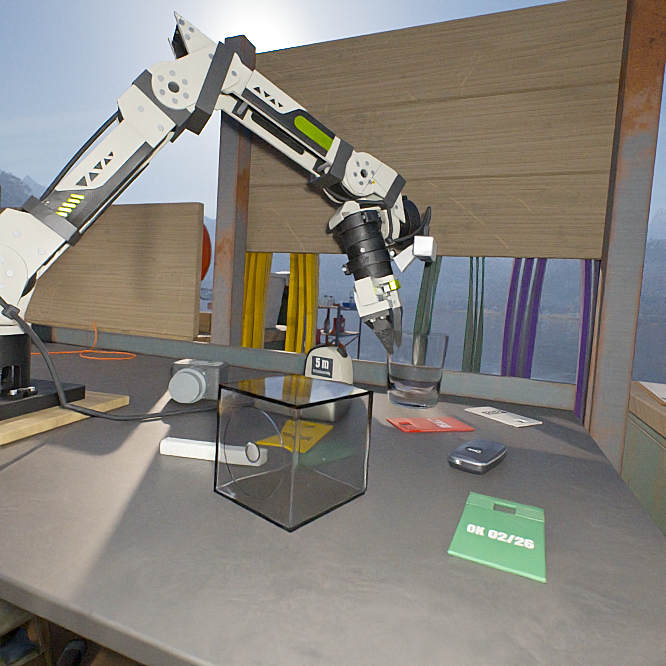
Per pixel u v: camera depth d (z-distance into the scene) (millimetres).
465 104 792
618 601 212
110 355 890
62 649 835
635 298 665
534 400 655
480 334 859
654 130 649
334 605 196
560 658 174
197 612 187
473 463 363
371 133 857
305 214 915
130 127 450
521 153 761
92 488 296
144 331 1019
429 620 191
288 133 538
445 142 807
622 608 207
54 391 451
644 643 185
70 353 883
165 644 169
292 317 997
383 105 851
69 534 239
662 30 641
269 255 1036
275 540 246
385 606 198
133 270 1024
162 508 274
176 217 973
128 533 244
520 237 767
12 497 276
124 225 1029
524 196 762
